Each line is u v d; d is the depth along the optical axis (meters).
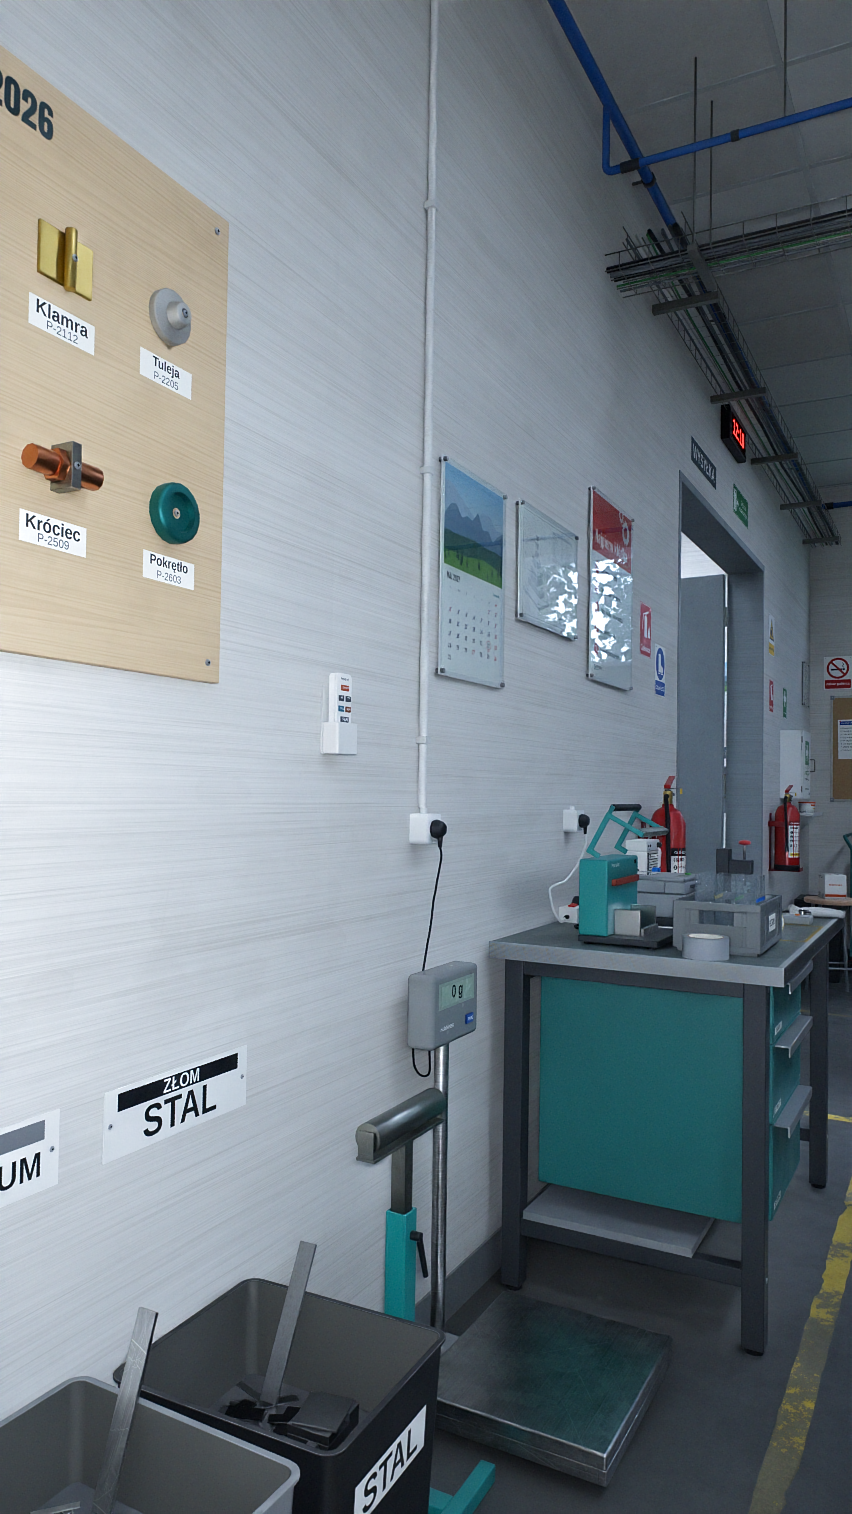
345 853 1.981
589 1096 2.480
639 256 3.568
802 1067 4.609
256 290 1.732
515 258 2.720
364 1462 1.308
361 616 2.033
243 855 1.703
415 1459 1.445
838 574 7.686
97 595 1.393
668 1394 2.081
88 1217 1.403
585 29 3.141
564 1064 2.513
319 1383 1.605
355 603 2.013
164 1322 1.536
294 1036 1.832
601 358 3.357
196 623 1.572
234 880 1.682
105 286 1.406
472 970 2.246
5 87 1.259
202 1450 1.217
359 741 2.026
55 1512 1.242
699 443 4.578
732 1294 2.502
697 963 2.281
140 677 1.491
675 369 4.203
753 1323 2.229
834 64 3.274
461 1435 1.895
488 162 2.567
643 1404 1.962
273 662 1.776
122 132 1.458
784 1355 2.233
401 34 2.173
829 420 6.370
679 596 4.245
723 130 3.607
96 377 1.391
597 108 3.319
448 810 2.373
